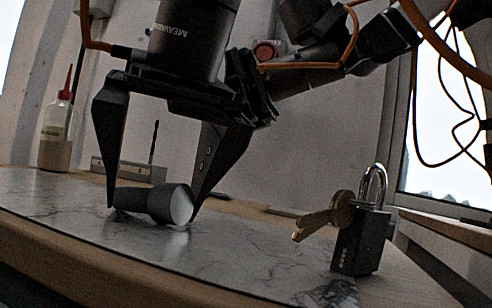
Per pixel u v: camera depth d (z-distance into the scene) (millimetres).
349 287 147
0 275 200
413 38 335
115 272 128
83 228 175
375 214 169
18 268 154
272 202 794
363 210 163
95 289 132
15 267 155
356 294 137
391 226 661
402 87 707
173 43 200
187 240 194
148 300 122
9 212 181
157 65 210
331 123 733
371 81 689
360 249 166
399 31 338
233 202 506
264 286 133
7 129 1201
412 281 179
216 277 135
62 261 140
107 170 213
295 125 767
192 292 119
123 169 592
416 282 177
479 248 214
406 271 205
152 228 209
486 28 331
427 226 393
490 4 311
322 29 349
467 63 108
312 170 754
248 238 232
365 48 341
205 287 126
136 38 942
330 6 360
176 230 217
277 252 201
